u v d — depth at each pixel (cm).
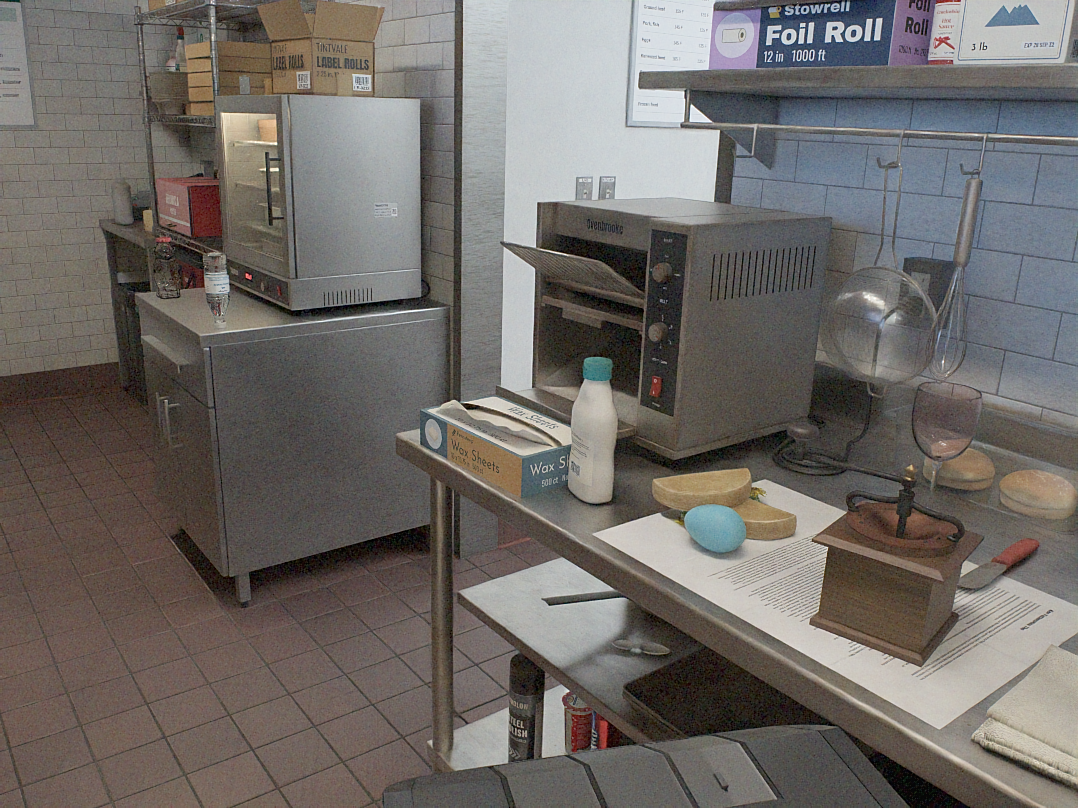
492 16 260.4
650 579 107.2
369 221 267.5
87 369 467.7
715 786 55.6
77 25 423.6
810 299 149.1
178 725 219.0
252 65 304.7
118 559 299.1
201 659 246.0
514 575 176.9
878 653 93.0
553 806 53.7
